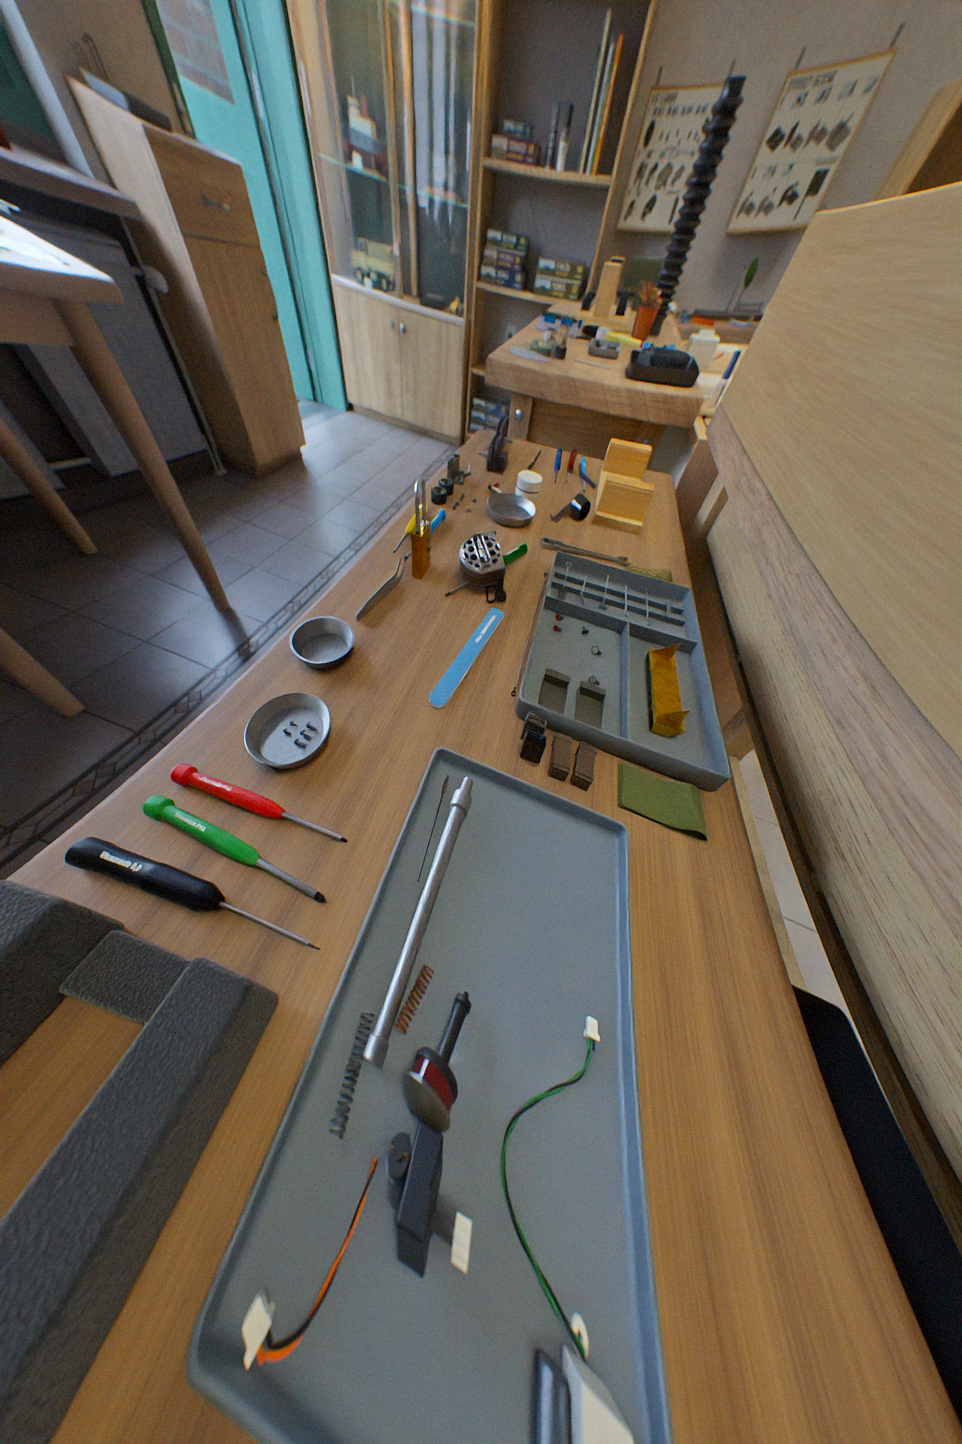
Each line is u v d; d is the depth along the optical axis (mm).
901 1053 265
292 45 2446
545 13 2318
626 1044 201
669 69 2277
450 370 2891
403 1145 161
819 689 310
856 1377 171
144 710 1231
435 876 235
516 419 967
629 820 296
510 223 2679
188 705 1264
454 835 254
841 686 294
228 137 2679
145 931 219
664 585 498
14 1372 126
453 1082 172
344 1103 181
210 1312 148
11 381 1610
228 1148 175
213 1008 165
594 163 2290
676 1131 195
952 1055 247
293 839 256
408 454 2959
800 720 390
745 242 2455
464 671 373
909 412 327
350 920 230
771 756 455
